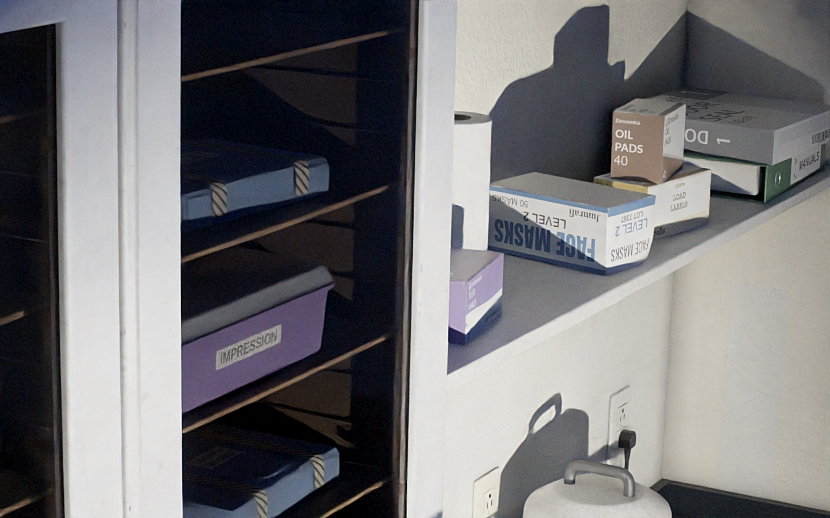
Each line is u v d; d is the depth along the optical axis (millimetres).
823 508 3406
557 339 3087
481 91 2766
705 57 3348
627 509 2844
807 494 3415
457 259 2361
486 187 2492
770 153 2985
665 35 3283
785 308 3369
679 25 3328
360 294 2110
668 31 3291
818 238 3316
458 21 2683
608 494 2881
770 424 3423
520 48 2847
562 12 2946
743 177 3012
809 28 3251
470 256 2375
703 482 3505
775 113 3109
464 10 2693
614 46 3118
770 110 3132
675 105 2805
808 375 3372
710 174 2854
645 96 3246
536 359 3034
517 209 2653
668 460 3529
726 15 3315
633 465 3422
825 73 3253
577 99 3030
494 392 2929
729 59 3329
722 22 3321
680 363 3482
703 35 3342
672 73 3329
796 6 3254
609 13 3086
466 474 2889
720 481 3489
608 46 3099
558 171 3008
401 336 2097
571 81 3004
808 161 3165
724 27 3321
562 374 3121
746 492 3469
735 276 3401
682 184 2799
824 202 3299
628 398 3346
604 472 2885
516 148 2880
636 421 3405
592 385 3225
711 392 3464
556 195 2623
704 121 3030
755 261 3378
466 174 2466
